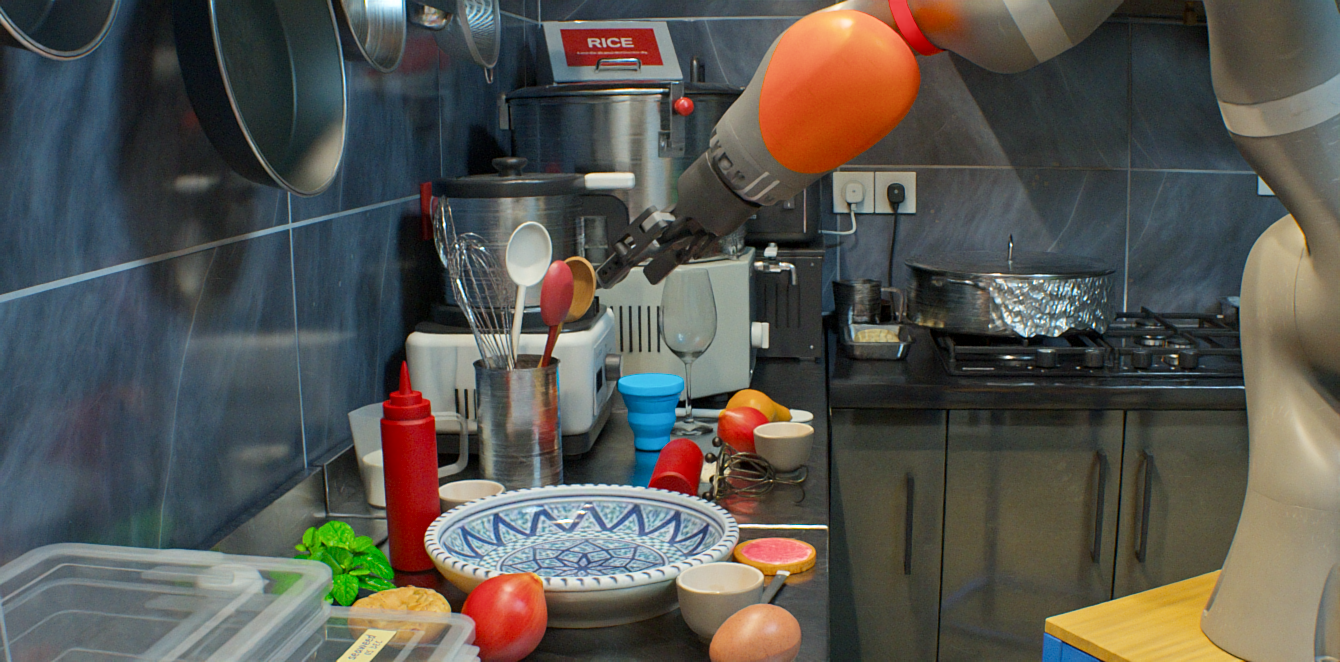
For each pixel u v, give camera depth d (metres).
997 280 2.224
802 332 2.357
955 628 2.201
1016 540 2.161
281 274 1.392
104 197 1.016
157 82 1.098
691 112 1.888
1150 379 2.103
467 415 1.686
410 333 1.857
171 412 1.140
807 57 1.122
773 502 1.514
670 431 1.763
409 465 1.269
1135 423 2.103
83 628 0.978
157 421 1.113
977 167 2.636
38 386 0.922
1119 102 2.577
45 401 0.932
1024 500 2.147
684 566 1.136
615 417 1.949
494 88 2.320
